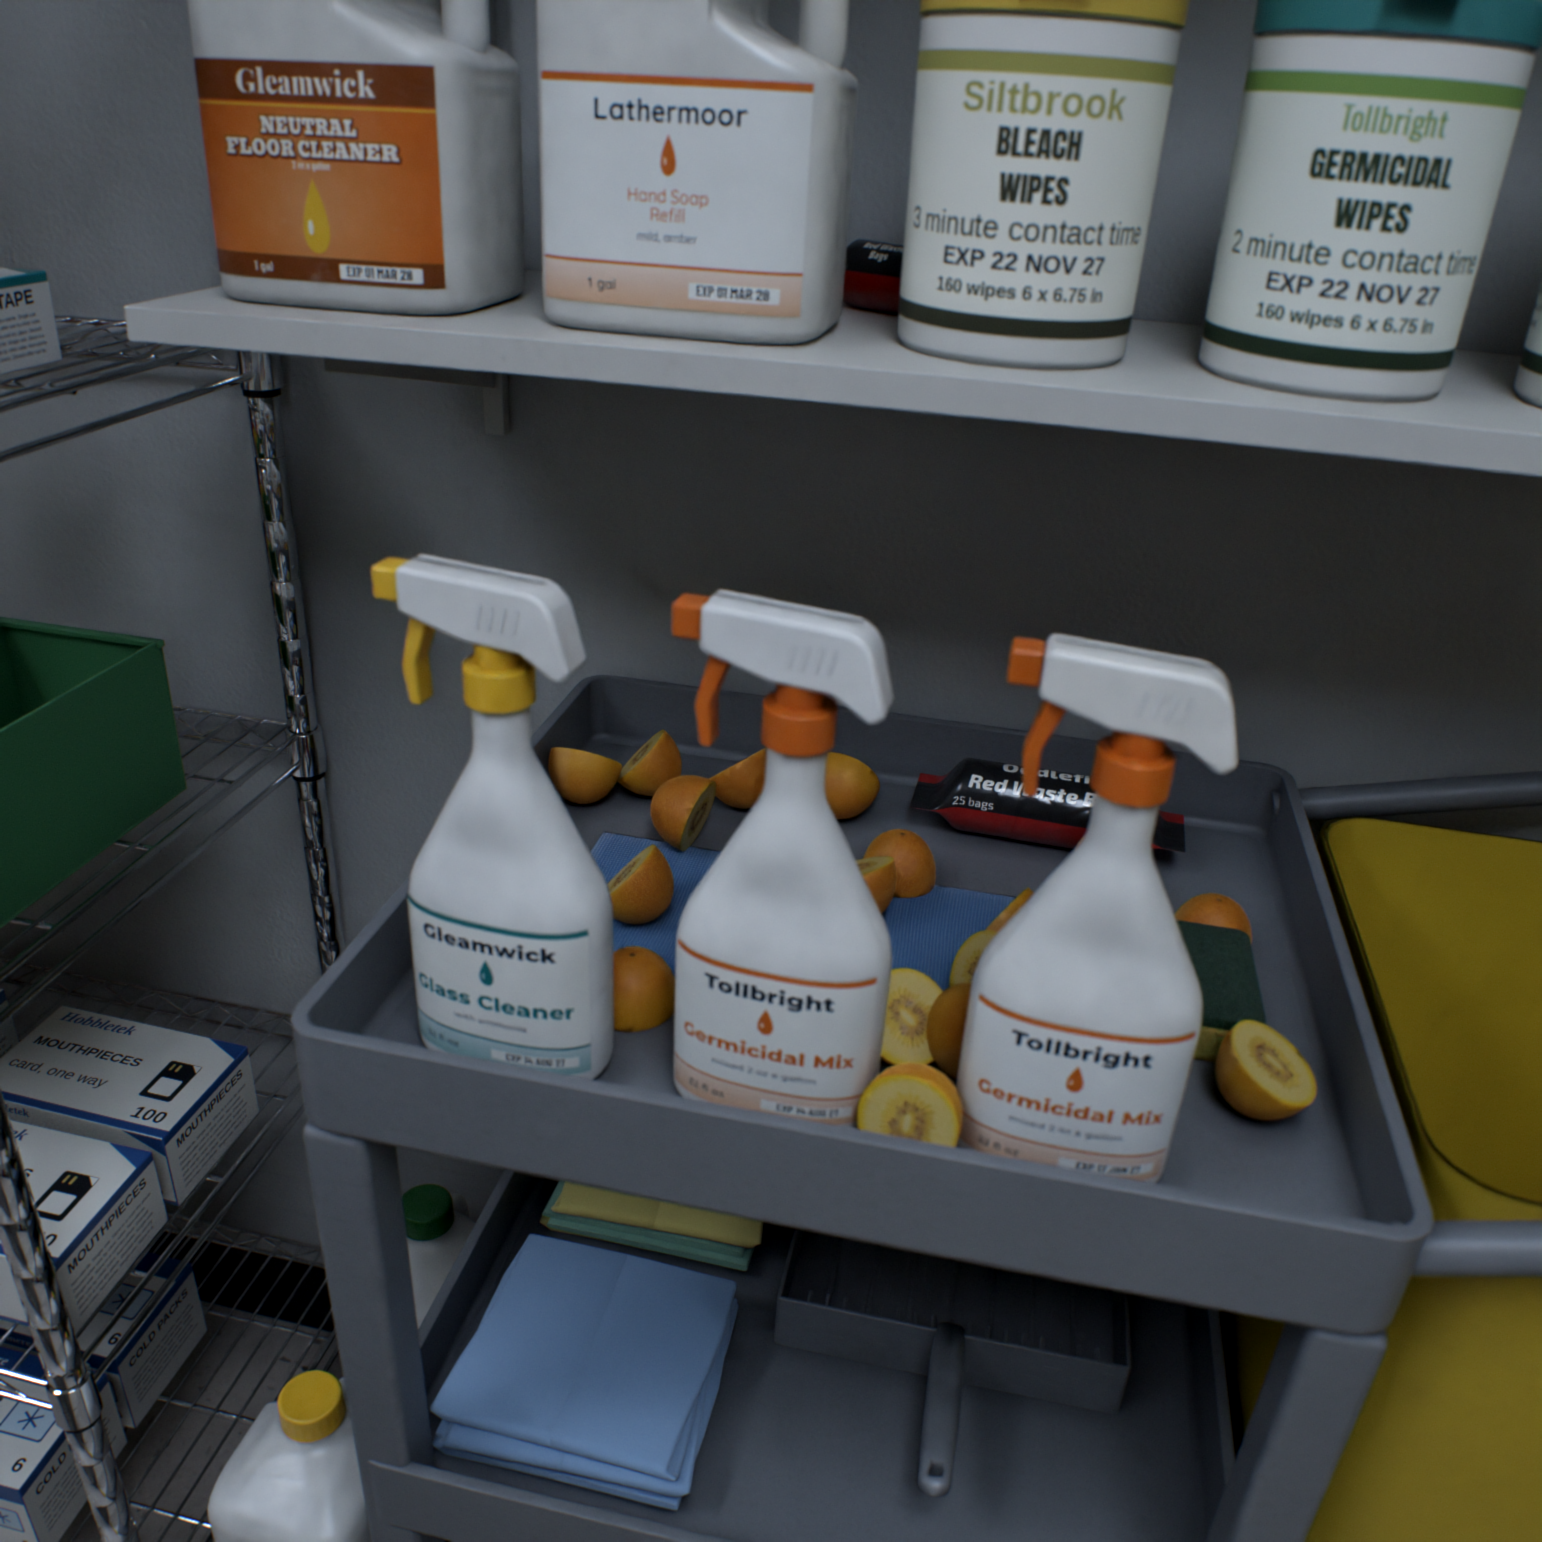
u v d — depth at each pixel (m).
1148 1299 0.978
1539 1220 0.550
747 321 0.662
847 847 0.602
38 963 1.355
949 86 0.610
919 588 0.969
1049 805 0.893
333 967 0.668
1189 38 0.777
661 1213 0.990
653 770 0.928
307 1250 1.472
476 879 0.623
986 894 0.857
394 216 0.676
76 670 0.975
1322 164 0.585
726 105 0.617
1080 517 0.921
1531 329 0.649
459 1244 1.134
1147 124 0.610
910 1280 0.980
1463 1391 0.627
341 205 0.679
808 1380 0.902
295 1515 0.921
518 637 0.572
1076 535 0.927
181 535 1.084
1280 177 0.601
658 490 0.978
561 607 0.573
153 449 1.053
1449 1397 0.630
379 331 0.675
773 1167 0.594
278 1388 1.447
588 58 0.622
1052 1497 0.831
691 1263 0.989
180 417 1.035
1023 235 0.619
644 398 0.949
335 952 1.207
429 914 0.638
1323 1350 0.577
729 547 0.987
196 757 1.186
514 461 0.992
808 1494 0.826
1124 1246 0.571
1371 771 0.958
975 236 0.627
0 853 0.820
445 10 0.673
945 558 0.955
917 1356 0.902
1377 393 0.621
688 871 0.863
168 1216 1.500
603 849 0.881
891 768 0.996
